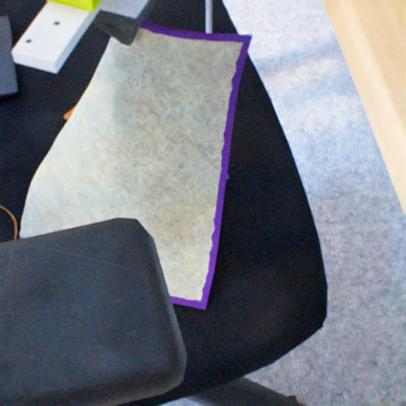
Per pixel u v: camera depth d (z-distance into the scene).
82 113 0.524
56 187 0.586
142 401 0.577
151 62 0.478
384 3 0.350
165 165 0.536
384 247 1.152
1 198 0.643
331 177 1.220
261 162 0.661
